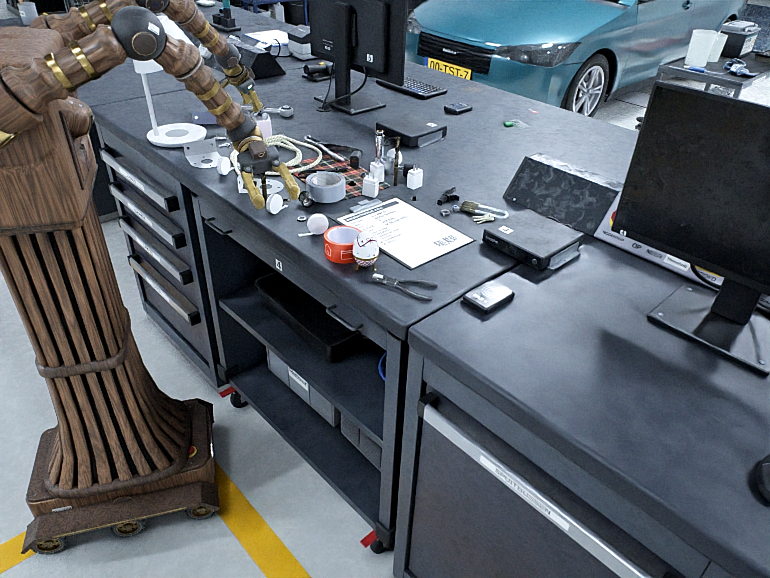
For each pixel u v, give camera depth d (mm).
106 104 2221
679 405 1046
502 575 1328
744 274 1131
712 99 1056
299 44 2814
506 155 1968
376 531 1737
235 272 2036
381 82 2558
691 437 987
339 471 1907
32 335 1471
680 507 875
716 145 1080
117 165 2133
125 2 1413
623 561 966
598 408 1032
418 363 1238
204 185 1695
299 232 1495
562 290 1327
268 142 1957
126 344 1626
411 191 1715
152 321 2726
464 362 1117
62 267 1406
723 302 1234
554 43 4475
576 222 1566
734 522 858
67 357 1523
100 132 2226
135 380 1695
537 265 1381
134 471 1799
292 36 2836
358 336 1790
